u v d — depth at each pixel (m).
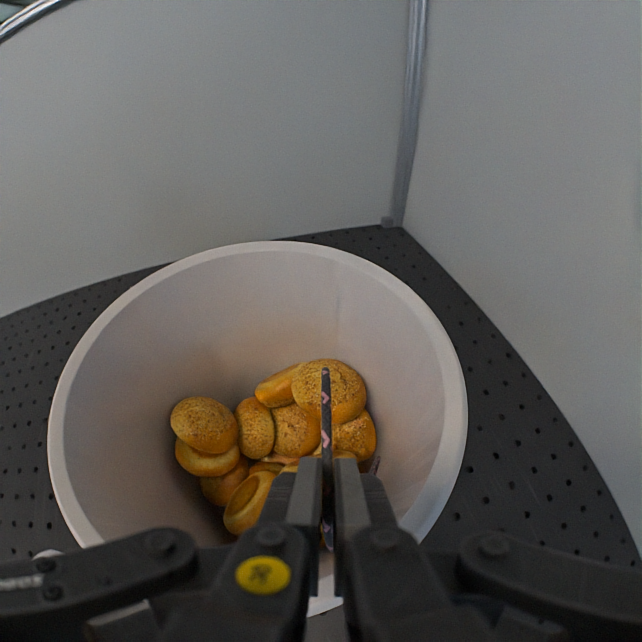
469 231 0.557
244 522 0.222
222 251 0.254
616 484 0.284
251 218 0.705
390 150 0.670
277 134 0.571
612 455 0.298
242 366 0.353
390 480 0.217
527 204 0.395
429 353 0.187
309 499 0.058
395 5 0.389
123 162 0.493
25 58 0.215
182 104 0.456
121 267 0.668
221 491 0.282
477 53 0.347
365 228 0.814
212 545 0.205
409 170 0.696
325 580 0.094
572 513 0.288
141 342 0.233
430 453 0.145
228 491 0.283
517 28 0.247
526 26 0.231
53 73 0.280
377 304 0.240
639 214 0.216
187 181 0.582
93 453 0.153
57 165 0.423
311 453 0.340
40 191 0.439
